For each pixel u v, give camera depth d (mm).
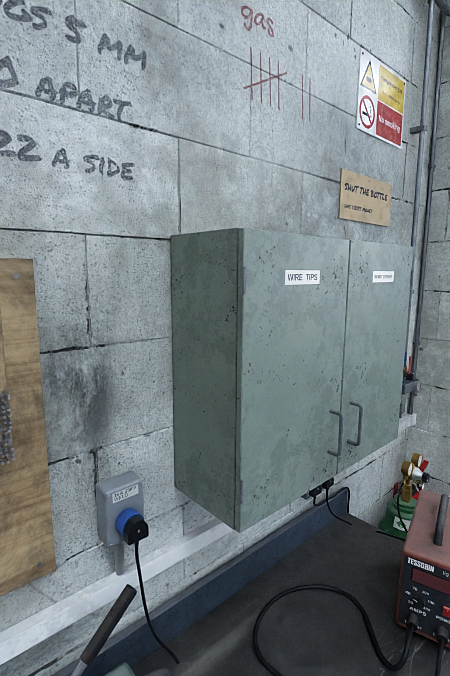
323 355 920
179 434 934
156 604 993
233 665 927
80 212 743
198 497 900
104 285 793
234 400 769
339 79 1222
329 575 1208
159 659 940
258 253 733
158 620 953
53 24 670
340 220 1319
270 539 1225
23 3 635
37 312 715
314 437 939
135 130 795
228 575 1107
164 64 819
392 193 1536
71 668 818
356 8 1233
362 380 1062
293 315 826
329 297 907
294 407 870
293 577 1199
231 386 771
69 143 714
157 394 915
